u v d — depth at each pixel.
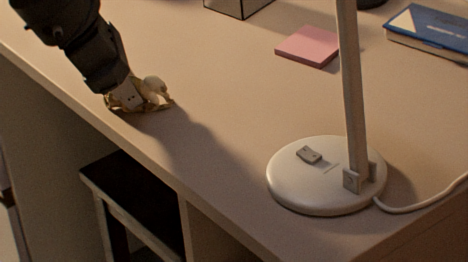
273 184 1.229
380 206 1.196
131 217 1.707
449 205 1.215
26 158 1.931
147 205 1.720
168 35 1.554
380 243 1.161
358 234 1.173
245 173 1.276
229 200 1.237
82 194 2.051
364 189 1.205
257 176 1.270
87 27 1.282
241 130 1.348
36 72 1.510
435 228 1.218
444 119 1.334
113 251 1.885
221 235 1.385
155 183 1.765
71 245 2.090
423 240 1.213
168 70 1.476
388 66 1.442
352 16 1.095
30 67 1.521
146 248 2.318
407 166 1.263
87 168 1.812
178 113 1.389
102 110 1.409
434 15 1.497
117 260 1.900
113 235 1.868
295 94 1.404
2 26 1.614
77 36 1.282
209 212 1.245
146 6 1.630
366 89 1.401
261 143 1.322
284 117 1.364
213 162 1.298
